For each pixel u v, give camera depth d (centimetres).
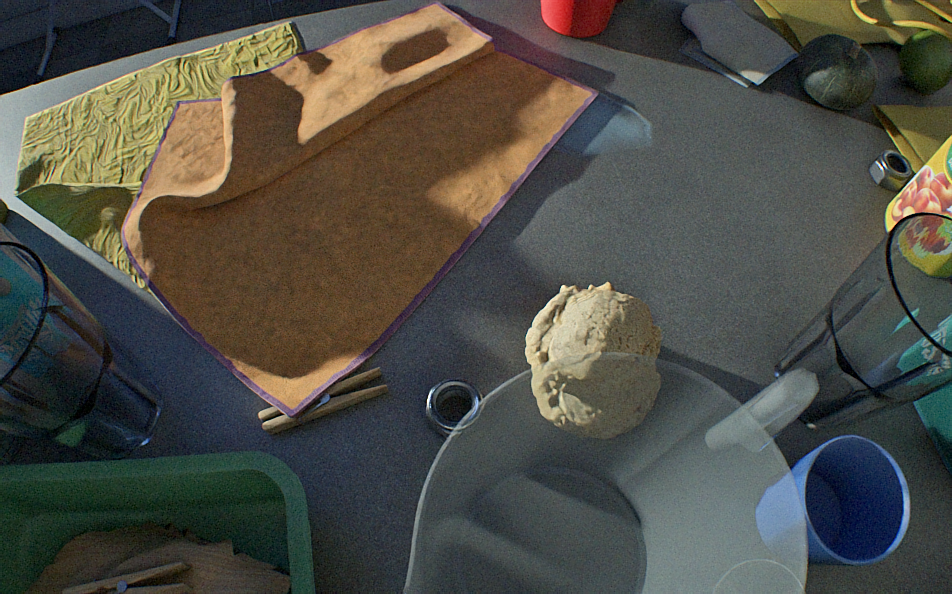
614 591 27.0
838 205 38.9
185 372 32.8
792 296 35.2
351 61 44.9
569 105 42.8
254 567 26.0
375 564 27.8
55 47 192.2
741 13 48.6
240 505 28.5
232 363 32.9
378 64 43.9
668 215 38.2
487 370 33.0
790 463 30.0
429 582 27.4
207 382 32.5
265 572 25.8
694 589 23.5
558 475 30.1
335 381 31.5
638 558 27.8
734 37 44.8
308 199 38.5
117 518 28.1
